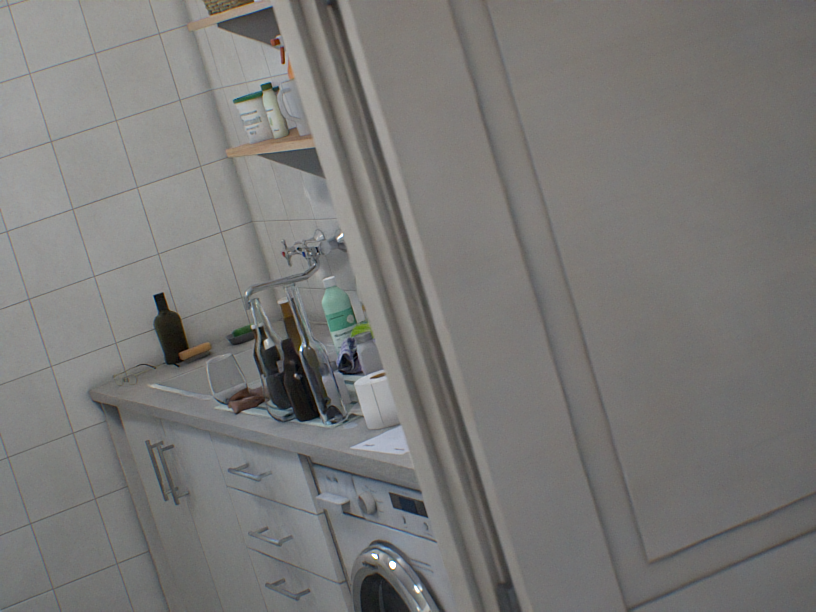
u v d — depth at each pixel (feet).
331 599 14.971
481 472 7.937
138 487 19.370
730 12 8.097
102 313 19.260
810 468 8.319
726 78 8.104
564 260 7.912
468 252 7.770
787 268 8.237
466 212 7.759
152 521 19.433
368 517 13.829
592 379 7.998
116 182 19.287
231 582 17.244
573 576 7.981
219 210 19.708
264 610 16.639
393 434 13.520
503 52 7.787
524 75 7.820
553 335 7.934
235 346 19.173
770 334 8.226
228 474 16.247
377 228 7.960
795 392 8.277
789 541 8.319
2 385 18.885
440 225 7.728
